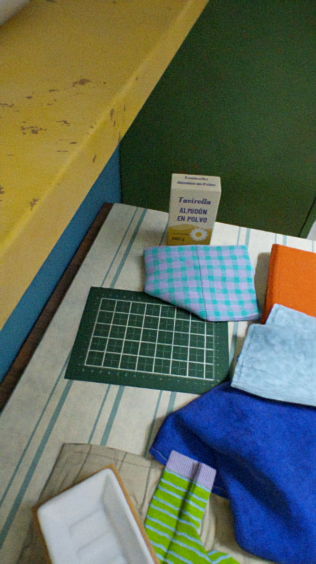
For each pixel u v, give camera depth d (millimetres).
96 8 251
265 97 722
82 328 601
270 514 418
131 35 219
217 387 519
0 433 491
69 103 158
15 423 501
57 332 597
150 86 212
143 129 829
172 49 247
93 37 213
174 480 460
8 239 103
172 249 693
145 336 597
